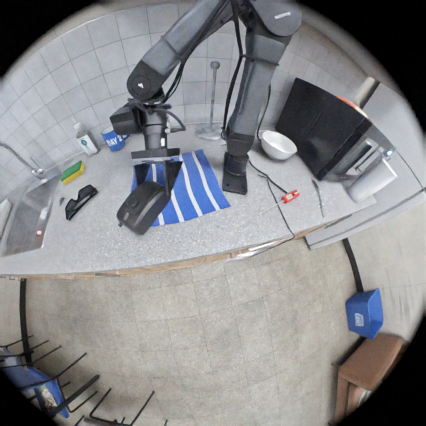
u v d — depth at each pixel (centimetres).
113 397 51.1
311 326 82.8
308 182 38.4
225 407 52.8
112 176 38.9
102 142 48.4
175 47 9.2
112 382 60.2
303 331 82.0
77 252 27.9
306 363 65.2
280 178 38.3
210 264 114.2
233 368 73.4
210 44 21.0
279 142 42.5
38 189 42.6
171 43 8.5
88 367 63.3
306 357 68.5
